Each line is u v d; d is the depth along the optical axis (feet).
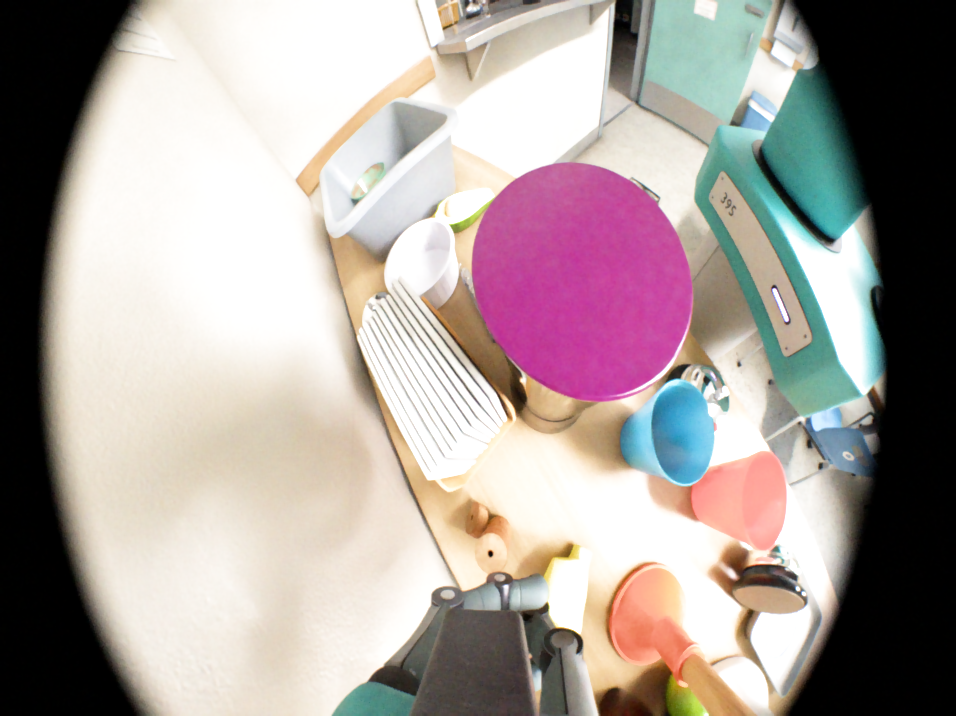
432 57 1.874
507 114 2.904
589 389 0.245
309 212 1.780
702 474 0.357
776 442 1.467
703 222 2.922
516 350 0.290
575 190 0.341
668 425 0.568
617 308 0.260
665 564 0.498
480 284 0.340
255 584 0.230
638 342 0.237
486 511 0.726
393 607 0.471
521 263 0.329
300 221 1.428
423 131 1.385
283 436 0.484
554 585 0.532
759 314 0.392
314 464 0.542
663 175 3.549
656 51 3.021
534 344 0.285
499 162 3.433
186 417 0.242
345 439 0.747
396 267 1.185
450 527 0.805
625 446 0.625
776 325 0.321
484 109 2.664
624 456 0.647
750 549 0.321
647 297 0.248
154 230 0.241
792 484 1.084
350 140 1.557
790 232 0.233
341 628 0.320
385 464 0.903
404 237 1.162
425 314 0.667
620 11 6.313
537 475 0.768
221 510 0.241
